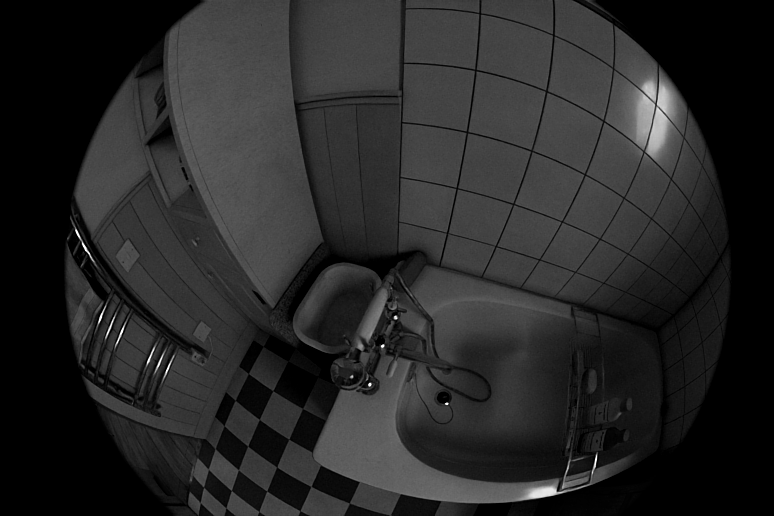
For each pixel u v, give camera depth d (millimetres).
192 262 606
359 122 441
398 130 435
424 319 615
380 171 536
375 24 235
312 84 383
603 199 348
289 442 726
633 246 370
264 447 674
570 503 255
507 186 453
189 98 144
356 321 729
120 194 194
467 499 274
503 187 459
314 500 521
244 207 401
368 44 282
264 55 228
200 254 559
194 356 574
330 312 747
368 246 777
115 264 223
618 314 566
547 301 650
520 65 229
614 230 381
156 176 310
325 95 385
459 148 428
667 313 398
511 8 119
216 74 163
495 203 499
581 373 473
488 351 897
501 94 298
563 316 613
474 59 256
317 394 920
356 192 612
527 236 531
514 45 196
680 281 281
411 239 692
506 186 454
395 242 719
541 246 534
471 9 156
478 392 812
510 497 254
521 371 859
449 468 396
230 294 777
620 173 275
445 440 677
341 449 371
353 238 770
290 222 586
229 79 198
